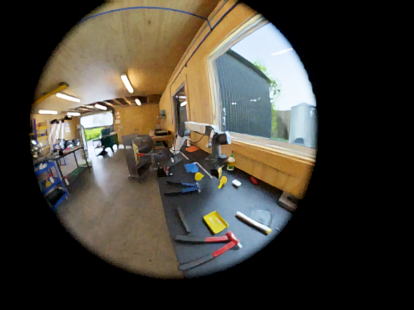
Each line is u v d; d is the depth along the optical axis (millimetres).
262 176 424
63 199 751
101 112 5048
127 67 1546
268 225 131
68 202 764
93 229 549
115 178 1971
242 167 615
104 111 5099
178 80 1877
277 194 247
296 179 177
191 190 488
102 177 1932
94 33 479
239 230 185
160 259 392
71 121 4250
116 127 5722
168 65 1733
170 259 397
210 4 337
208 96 962
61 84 1013
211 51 741
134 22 563
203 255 130
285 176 255
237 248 114
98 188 1476
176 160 907
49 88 812
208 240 180
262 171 430
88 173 1997
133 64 1492
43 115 1711
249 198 326
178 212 352
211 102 953
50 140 2247
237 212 263
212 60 857
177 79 1930
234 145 685
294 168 201
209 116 1002
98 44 691
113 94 2971
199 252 146
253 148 503
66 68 735
